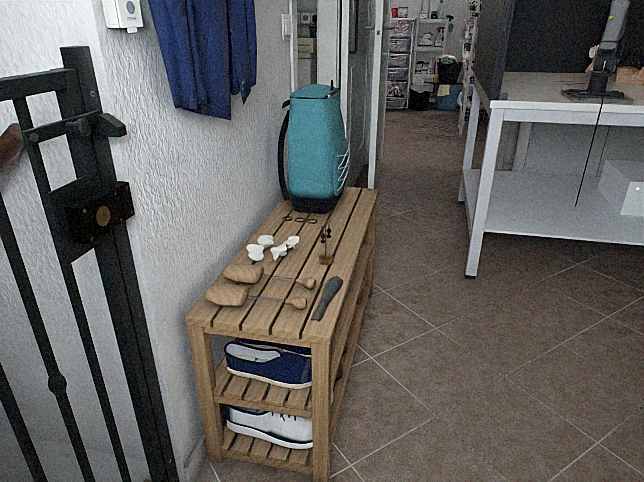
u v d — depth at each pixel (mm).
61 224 710
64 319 1022
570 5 2432
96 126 755
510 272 2189
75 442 802
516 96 1854
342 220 1539
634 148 2913
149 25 851
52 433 1224
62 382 745
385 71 3149
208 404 1169
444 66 5610
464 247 2422
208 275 1202
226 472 1238
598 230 2049
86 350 815
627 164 2367
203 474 1233
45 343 710
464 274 2173
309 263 1276
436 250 2392
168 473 1129
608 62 1716
